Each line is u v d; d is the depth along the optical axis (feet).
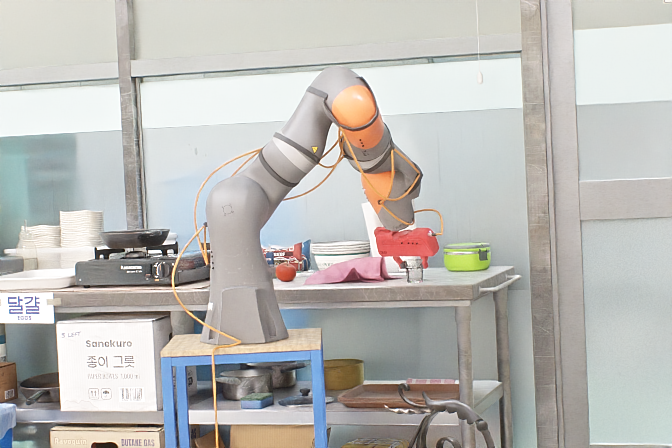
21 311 15.777
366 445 16.045
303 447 15.897
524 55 16.181
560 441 16.353
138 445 15.474
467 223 22.389
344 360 16.691
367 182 13.446
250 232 13.400
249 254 13.432
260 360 13.172
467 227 21.245
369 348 26.555
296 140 13.371
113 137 30.001
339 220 26.477
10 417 15.677
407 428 19.323
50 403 16.241
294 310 18.437
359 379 16.288
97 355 15.541
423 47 16.508
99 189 30.155
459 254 15.882
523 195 26.249
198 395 16.303
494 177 27.770
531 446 20.650
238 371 16.255
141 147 17.692
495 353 21.900
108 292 15.484
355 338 27.750
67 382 15.656
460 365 14.508
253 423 15.179
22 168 18.503
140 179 17.714
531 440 21.071
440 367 20.605
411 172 14.205
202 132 29.431
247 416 15.194
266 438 16.019
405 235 14.612
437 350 20.641
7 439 15.681
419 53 16.525
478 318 21.429
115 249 15.949
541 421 16.350
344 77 13.349
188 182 18.071
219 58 17.221
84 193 30.258
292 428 15.960
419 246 14.530
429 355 20.708
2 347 17.087
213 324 13.557
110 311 15.525
